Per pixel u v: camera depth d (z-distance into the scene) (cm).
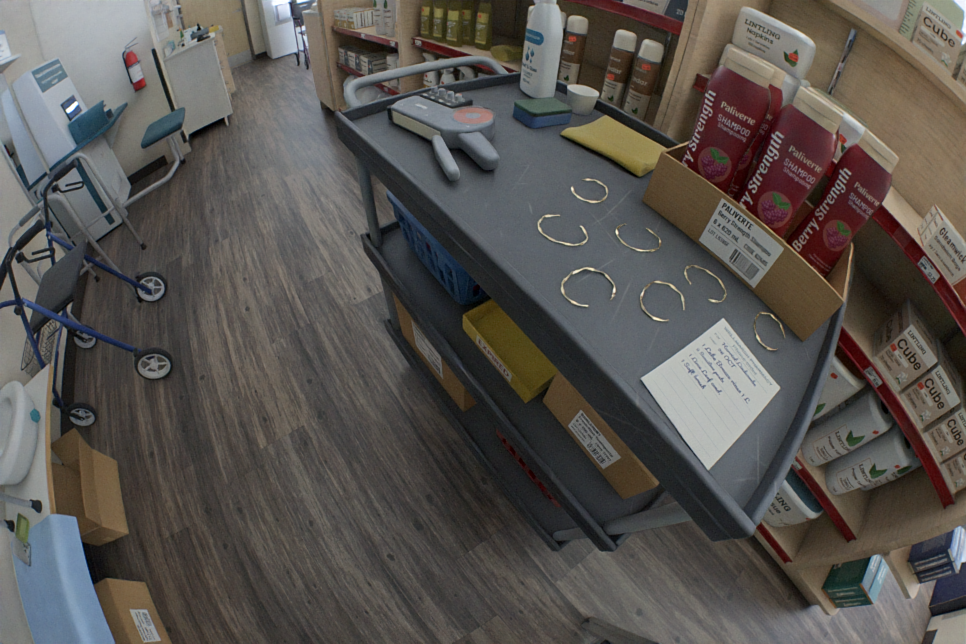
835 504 57.0
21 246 43.6
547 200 45.4
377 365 125.5
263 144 226.7
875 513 48.4
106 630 30.0
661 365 31.3
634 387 30.2
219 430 105.2
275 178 196.4
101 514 64.8
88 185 137.2
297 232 165.8
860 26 29.6
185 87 204.4
